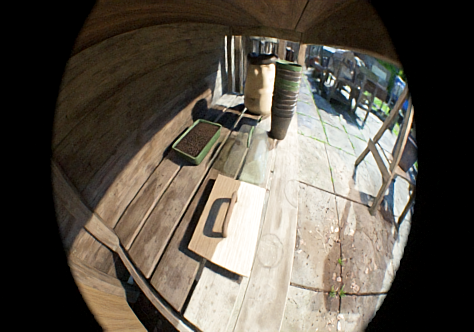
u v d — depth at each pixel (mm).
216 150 601
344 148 1085
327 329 284
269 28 725
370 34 66
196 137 603
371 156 997
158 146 555
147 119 463
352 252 480
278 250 324
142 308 360
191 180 493
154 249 317
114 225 352
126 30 219
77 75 133
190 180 493
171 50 477
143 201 422
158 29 336
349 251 490
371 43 68
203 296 252
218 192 424
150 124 482
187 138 598
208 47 732
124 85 320
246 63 1786
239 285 272
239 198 408
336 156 1007
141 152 462
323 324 306
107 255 307
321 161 970
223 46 902
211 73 851
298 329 326
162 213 398
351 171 876
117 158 352
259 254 322
